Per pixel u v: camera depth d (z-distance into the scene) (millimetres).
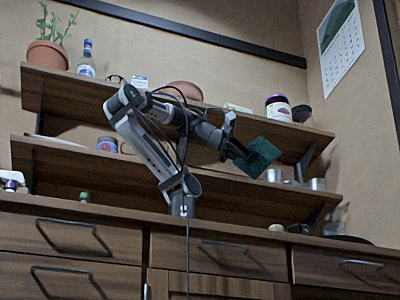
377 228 1771
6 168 1735
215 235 1300
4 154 1749
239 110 1975
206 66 2214
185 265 1240
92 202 1803
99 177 1742
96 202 1809
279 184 1843
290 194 1878
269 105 2057
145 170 1708
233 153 1464
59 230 1159
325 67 2234
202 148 2054
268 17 2464
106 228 1201
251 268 1303
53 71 1672
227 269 1278
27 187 1738
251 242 1331
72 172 1710
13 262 1098
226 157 1529
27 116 1830
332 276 1385
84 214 1190
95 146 1885
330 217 2083
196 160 2024
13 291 1077
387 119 1773
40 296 1093
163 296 1192
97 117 1880
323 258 1396
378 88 1842
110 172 1715
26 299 1081
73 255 1150
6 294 1070
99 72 2005
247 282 1285
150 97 1339
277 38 2435
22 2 1992
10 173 1456
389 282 1449
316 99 2295
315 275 1366
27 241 1124
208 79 2192
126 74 2048
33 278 1101
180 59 2176
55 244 1144
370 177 1839
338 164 2061
